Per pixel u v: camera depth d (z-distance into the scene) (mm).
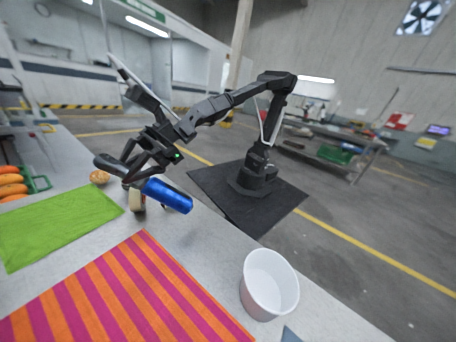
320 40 6289
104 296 232
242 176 613
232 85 4303
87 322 206
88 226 327
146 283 256
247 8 3671
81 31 5446
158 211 400
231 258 326
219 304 250
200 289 263
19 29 4491
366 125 6302
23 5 4389
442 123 5170
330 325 256
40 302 214
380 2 5116
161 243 326
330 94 6661
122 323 211
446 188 3718
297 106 5422
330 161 2973
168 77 7347
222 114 398
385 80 5606
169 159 291
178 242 335
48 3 4698
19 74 2592
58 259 266
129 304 230
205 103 343
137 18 4880
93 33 5710
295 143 3622
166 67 7198
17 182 491
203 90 6119
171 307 236
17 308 208
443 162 5429
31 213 329
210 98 347
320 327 251
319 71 6628
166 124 296
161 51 7061
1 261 249
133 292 243
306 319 257
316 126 2827
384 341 251
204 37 5166
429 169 5206
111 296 234
